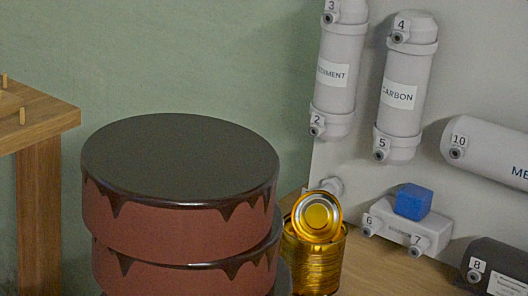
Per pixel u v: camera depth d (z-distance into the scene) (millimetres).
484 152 954
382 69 1082
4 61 1788
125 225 746
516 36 964
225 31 1404
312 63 1316
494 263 987
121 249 758
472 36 997
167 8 1468
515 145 939
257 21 1359
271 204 791
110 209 751
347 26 1030
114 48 1574
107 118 1637
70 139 1723
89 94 1651
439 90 1041
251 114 1417
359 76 1106
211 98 1461
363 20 1039
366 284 1056
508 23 966
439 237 1047
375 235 1162
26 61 1744
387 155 1032
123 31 1548
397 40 974
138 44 1534
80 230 1782
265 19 1348
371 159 1128
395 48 993
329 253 999
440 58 1029
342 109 1076
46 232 1611
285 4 1318
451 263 1095
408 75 998
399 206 1073
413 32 978
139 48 1535
